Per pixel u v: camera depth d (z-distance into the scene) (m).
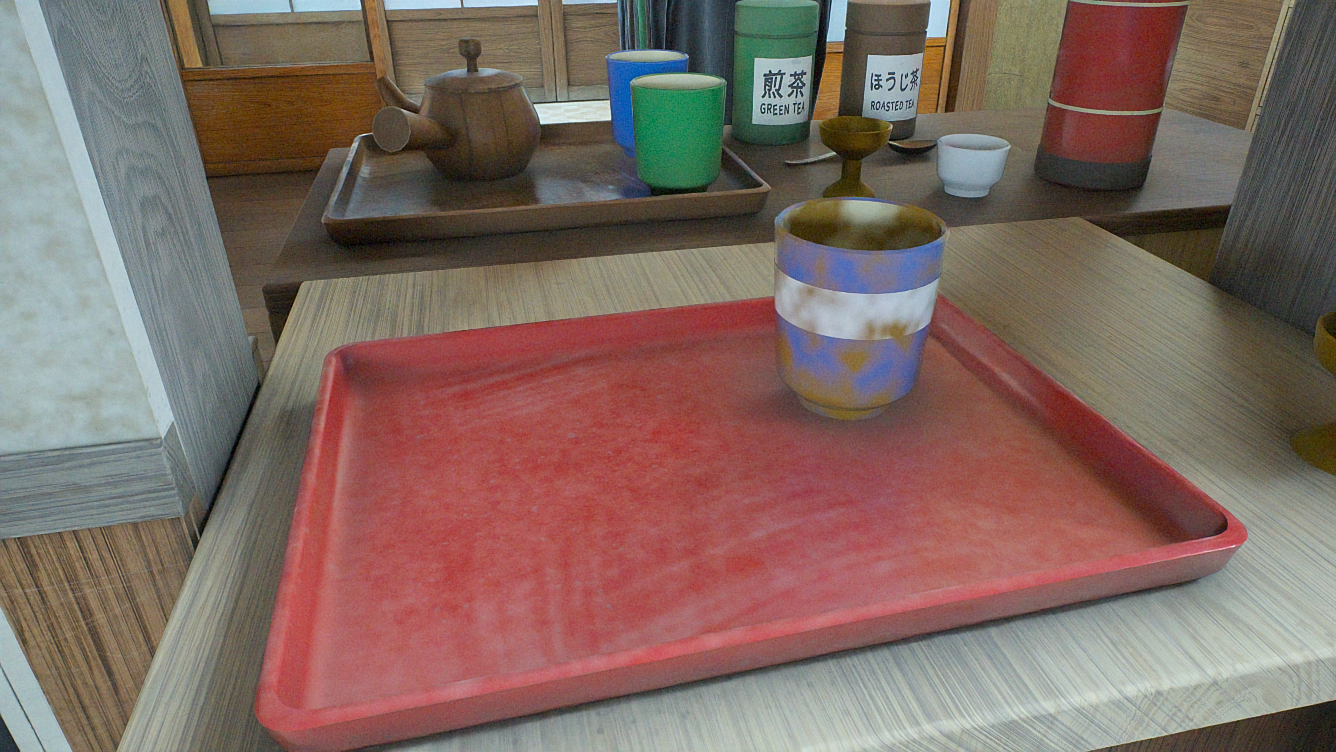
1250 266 0.481
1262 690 0.261
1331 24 0.421
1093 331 0.450
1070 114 0.648
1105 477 0.327
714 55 2.368
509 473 0.335
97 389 0.282
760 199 0.607
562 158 0.737
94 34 0.276
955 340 0.423
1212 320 0.460
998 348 0.395
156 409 0.293
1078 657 0.259
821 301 0.334
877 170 0.715
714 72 2.387
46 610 0.317
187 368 0.325
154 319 0.299
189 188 0.349
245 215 2.484
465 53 0.654
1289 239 0.455
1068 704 0.245
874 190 0.667
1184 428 0.368
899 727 0.238
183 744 0.235
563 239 0.577
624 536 0.302
